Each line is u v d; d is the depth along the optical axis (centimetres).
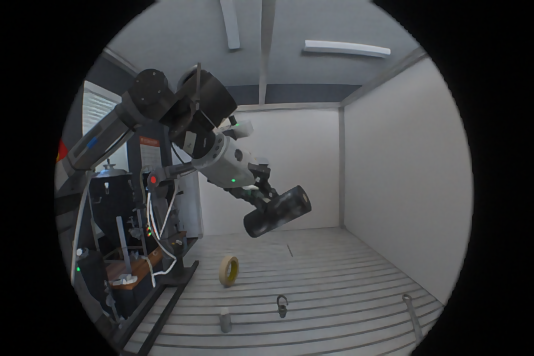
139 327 52.1
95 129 24.8
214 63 252.5
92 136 24.9
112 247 192.8
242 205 131.1
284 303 63.3
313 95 346.1
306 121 124.3
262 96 105.0
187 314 59.5
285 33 196.0
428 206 59.6
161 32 171.2
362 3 139.0
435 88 50.4
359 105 101.5
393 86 72.0
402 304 55.5
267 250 105.8
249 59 249.8
